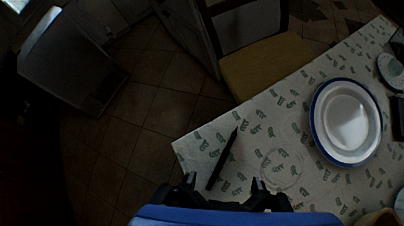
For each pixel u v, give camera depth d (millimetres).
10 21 929
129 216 1027
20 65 681
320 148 275
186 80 1342
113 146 1281
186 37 1129
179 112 1253
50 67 866
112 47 1773
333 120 298
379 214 152
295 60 687
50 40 788
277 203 156
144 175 1131
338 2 1297
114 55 1703
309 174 279
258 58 733
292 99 346
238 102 685
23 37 1106
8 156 749
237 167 324
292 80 362
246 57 749
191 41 1096
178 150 366
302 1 1398
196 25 802
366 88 284
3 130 789
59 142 1467
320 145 277
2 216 472
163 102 1318
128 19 1769
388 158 225
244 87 699
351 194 232
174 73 1396
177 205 1000
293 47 717
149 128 1263
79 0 1228
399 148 221
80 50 1008
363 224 169
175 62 1438
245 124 353
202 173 335
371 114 264
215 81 1278
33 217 692
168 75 1404
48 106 1575
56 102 1688
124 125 1329
